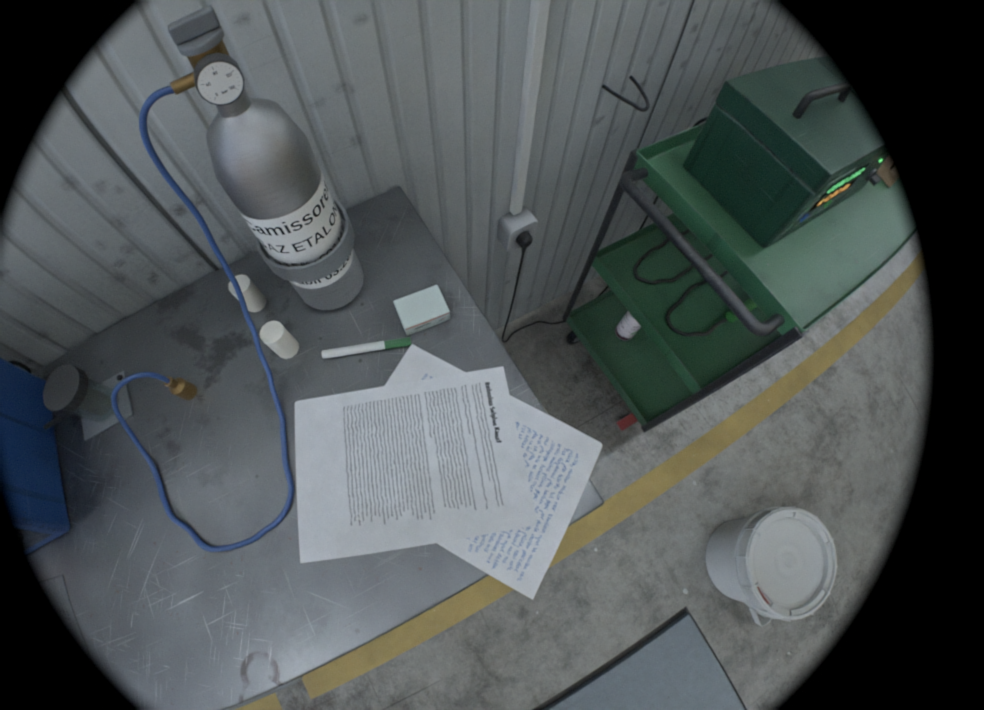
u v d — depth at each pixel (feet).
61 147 1.304
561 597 3.996
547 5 1.800
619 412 4.703
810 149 1.833
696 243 3.719
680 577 4.002
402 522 1.647
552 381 4.877
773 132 1.949
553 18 1.946
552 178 3.124
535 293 4.830
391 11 1.576
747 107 2.010
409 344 1.929
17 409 1.617
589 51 2.235
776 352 2.222
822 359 4.837
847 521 4.069
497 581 4.080
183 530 1.658
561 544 4.191
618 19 2.117
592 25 2.083
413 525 1.641
